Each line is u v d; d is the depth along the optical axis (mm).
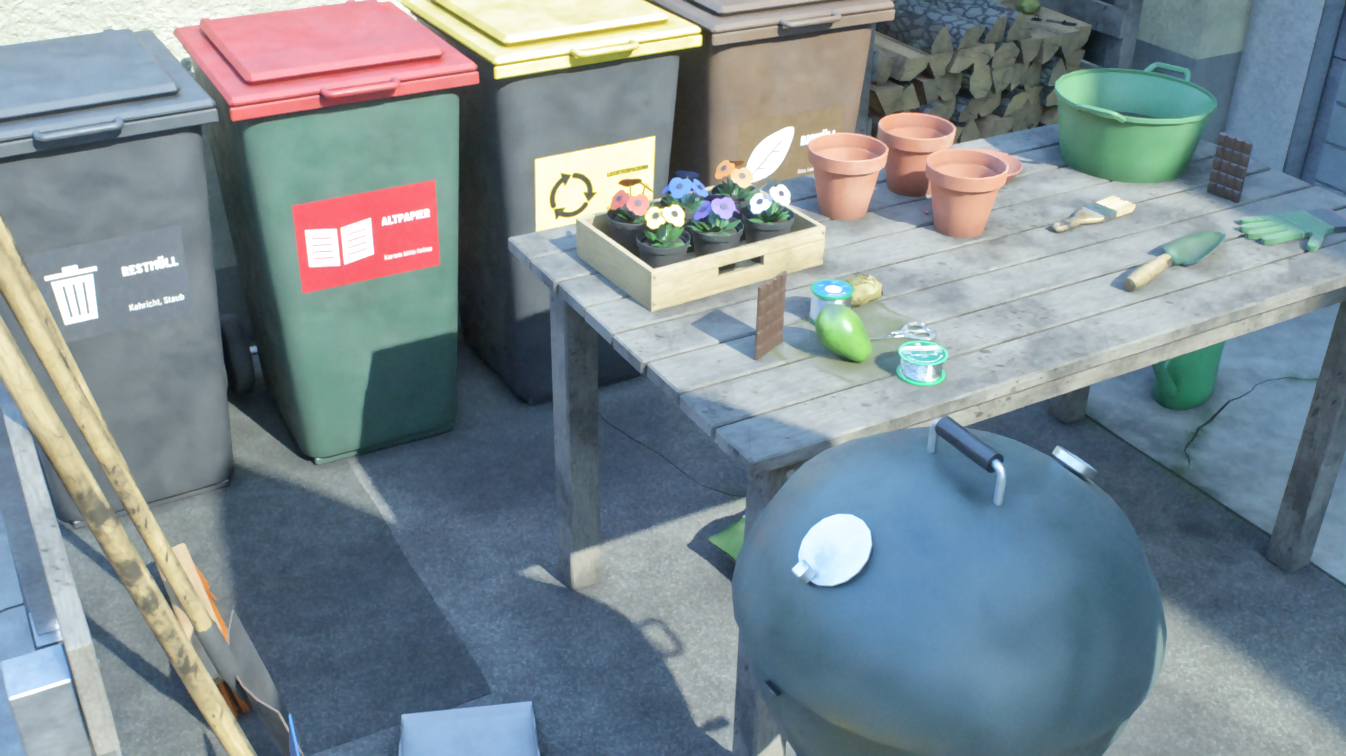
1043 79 4000
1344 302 2507
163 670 2480
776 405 1898
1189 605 2688
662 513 2926
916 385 1951
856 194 2417
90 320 2617
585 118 2950
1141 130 2555
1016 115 3993
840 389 1944
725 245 2194
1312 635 2612
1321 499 2696
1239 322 2298
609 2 3037
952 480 1454
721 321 2110
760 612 1462
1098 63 4355
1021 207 2516
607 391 3362
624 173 3077
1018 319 2132
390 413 3071
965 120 3918
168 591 2510
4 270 1614
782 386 1943
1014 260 2319
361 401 3016
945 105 3885
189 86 2571
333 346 2910
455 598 2672
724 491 3002
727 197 2215
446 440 3161
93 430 1763
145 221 2577
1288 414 3318
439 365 3070
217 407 2863
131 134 2459
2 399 1337
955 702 1334
